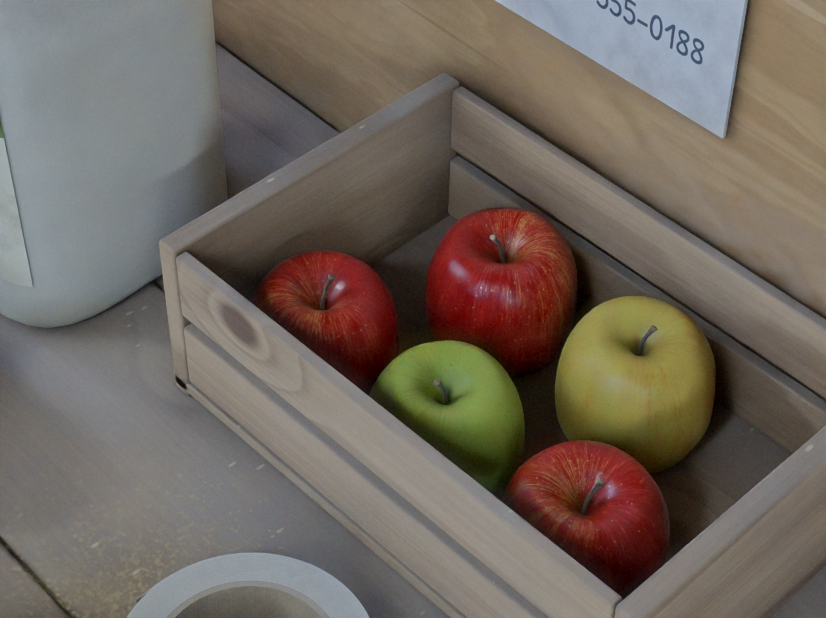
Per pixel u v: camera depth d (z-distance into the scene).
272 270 0.831
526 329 0.834
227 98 1.036
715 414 0.852
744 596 0.737
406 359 0.786
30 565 0.799
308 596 0.756
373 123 0.864
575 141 0.861
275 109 1.030
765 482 0.708
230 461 0.841
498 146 0.881
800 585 0.789
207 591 0.757
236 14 1.051
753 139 0.765
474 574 0.736
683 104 0.780
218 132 0.910
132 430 0.854
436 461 0.716
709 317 0.825
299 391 0.773
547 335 0.842
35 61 0.782
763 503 0.700
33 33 0.779
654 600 0.666
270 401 0.800
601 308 0.812
